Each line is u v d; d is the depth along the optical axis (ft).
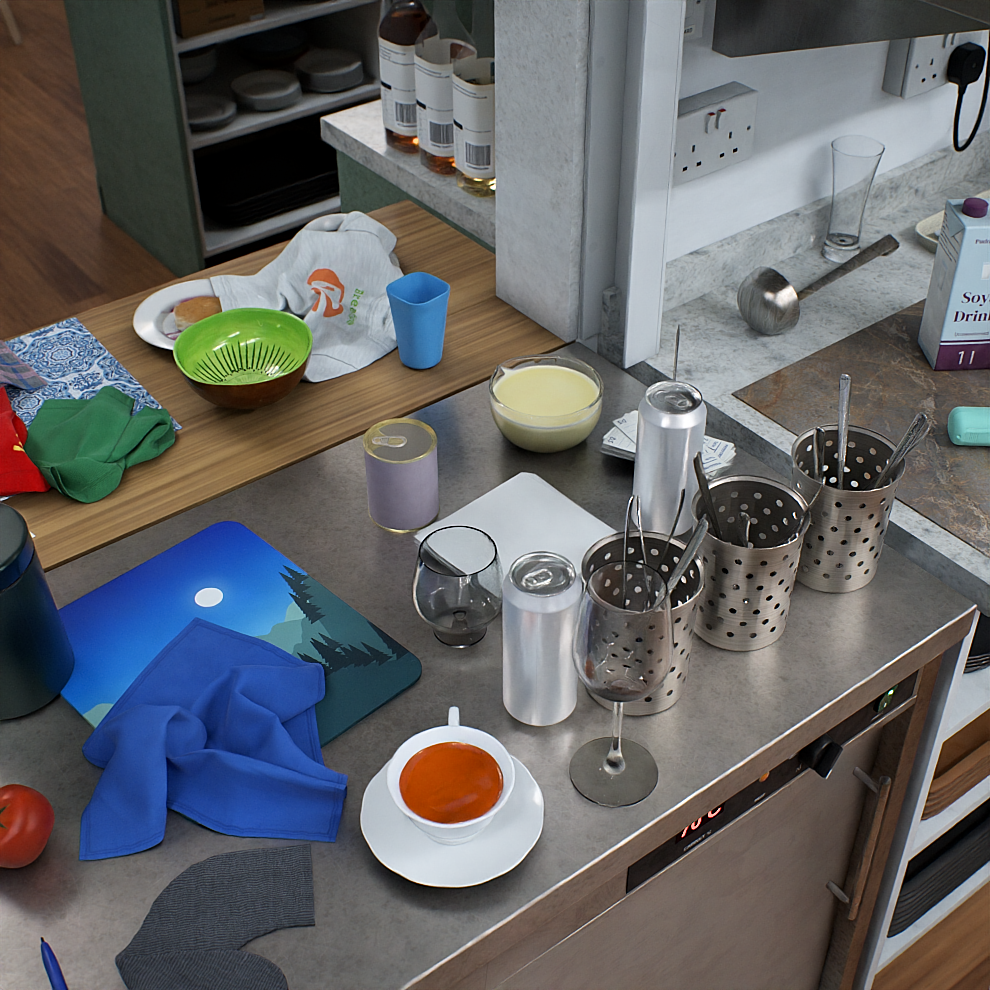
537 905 3.620
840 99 5.974
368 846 3.741
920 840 5.744
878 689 4.294
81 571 4.606
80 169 13.611
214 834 3.774
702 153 5.392
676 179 5.374
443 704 4.139
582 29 4.885
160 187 11.486
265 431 5.209
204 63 11.672
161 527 4.780
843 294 5.957
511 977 3.896
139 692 4.160
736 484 4.293
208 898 3.603
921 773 5.168
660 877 4.170
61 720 4.096
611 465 5.036
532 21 5.048
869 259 6.072
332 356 5.565
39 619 3.984
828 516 4.314
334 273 5.800
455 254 6.242
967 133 6.711
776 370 5.507
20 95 15.036
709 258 5.854
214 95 11.470
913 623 4.393
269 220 11.938
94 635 4.354
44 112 14.679
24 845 3.592
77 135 14.224
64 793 3.885
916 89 6.045
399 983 3.421
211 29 10.701
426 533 4.682
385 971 3.447
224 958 3.454
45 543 4.718
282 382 5.111
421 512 4.723
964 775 5.758
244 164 12.362
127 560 4.648
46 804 3.669
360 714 4.093
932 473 4.975
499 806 3.587
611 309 5.627
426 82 6.588
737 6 5.142
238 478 4.989
